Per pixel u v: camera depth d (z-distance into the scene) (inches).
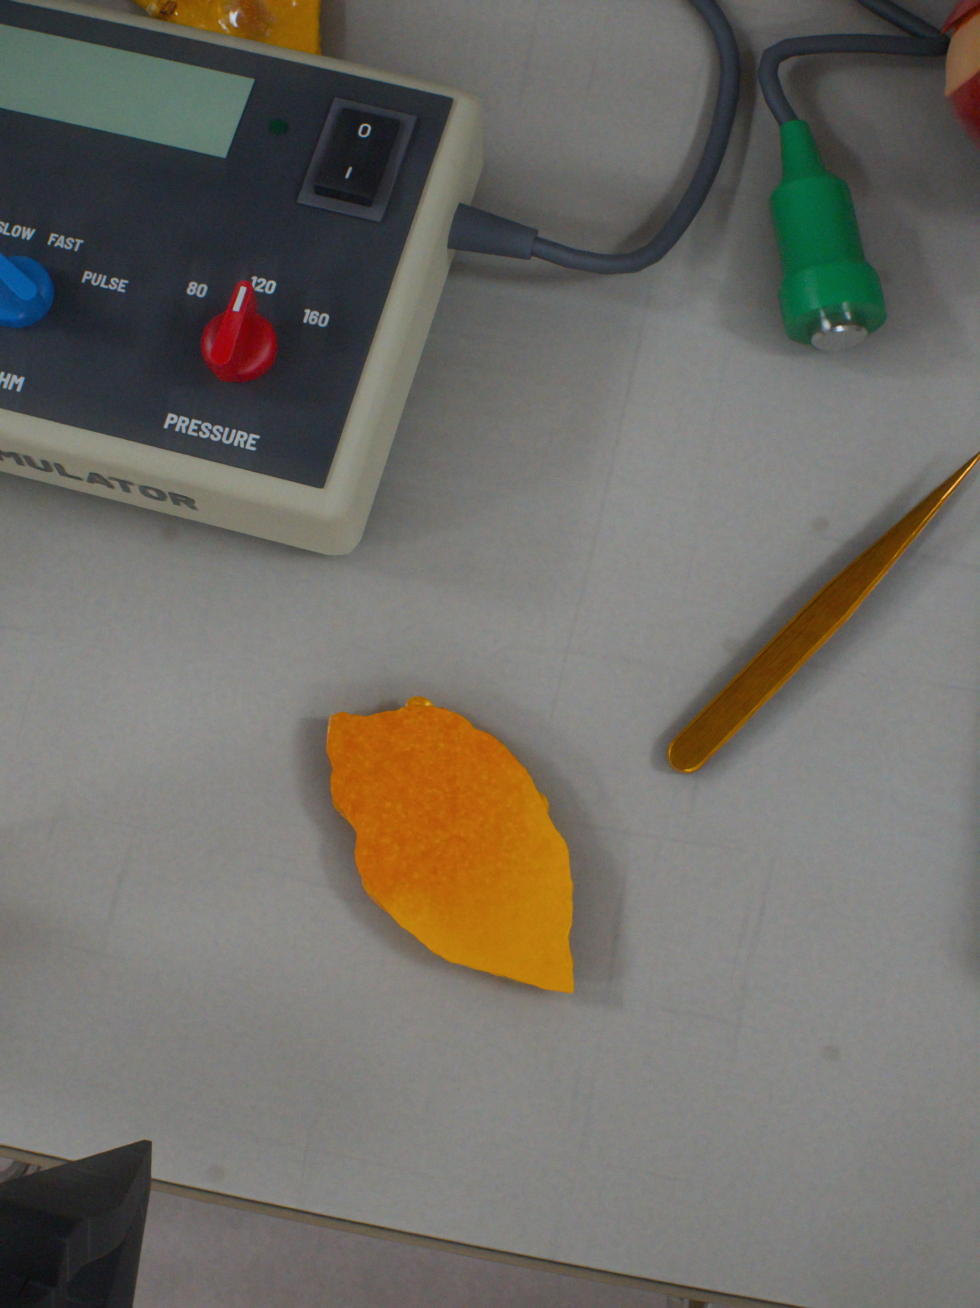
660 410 25.36
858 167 26.00
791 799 24.41
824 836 24.33
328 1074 23.81
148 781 24.49
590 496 25.15
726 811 24.39
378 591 24.93
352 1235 57.87
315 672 24.74
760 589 24.91
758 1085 23.76
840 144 26.06
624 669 24.73
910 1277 23.31
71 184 23.91
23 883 24.25
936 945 24.07
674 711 24.63
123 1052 23.86
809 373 25.45
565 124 26.12
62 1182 15.38
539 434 25.31
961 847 24.29
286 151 23.98
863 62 26.29
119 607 24.91
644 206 25.90
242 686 24.71
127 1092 23.77
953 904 24.16
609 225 25.85
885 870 24.24
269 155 23.97
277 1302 57.49
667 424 25.33
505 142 26.08
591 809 24.40
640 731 24.58
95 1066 23.83
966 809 24.38
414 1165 23.60
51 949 24.10
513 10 26.45
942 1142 23.61
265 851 24.32
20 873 24.28
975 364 25.47
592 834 24.34
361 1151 23.63
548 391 25.42
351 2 26.49
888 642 24.78
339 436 23.29
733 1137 23.64
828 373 25.45
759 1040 23.86
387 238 23.75
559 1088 23.76
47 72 24.19
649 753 24.53
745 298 25.65
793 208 25.02
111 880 24.26
